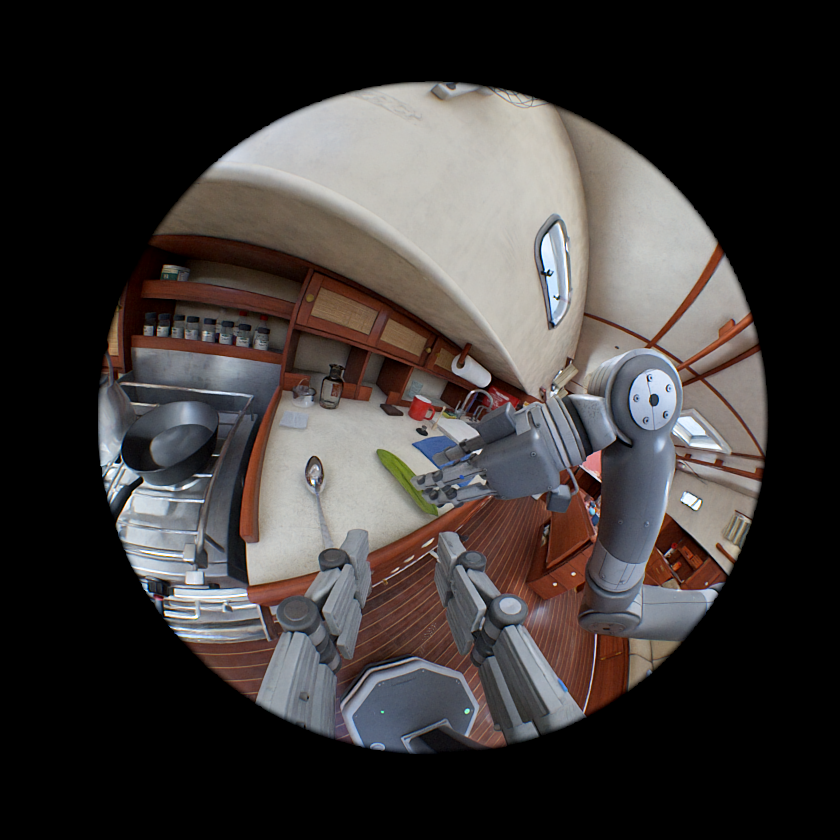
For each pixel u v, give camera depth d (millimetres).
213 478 73
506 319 338
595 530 600
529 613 485
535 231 157
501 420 121
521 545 1160
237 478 135
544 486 92
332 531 144
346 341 399
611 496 67
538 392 1082
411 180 58
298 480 176
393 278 249
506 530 1319
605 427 62
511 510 1675
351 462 272
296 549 99
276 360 306
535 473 93
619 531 53
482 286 237
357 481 240
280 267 199
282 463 179
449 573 60
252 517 80
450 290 220
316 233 105
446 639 331
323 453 251
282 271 229
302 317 279
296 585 58
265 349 288
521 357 524
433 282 205
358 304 361
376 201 71
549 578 628
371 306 384
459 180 66
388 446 380
